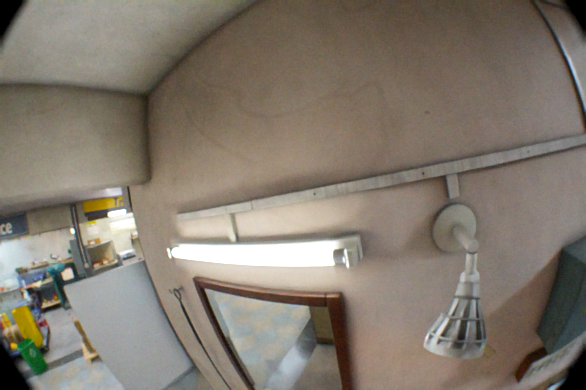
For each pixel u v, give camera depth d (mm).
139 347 676
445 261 274
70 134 344
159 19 313
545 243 158
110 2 170
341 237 342
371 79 299
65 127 323
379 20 268
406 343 310
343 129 334
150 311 848
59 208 1611
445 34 217
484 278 235
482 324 134
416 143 282
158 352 767
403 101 281
